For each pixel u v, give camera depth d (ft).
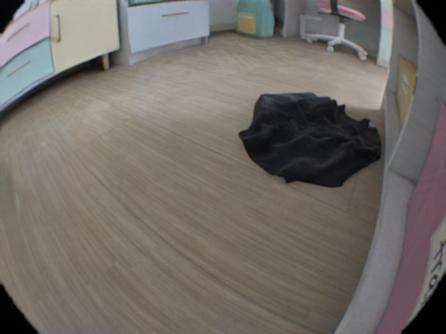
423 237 0.377
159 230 0.967
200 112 1.838
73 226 0.940
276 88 2.286
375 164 1.303
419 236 0.413
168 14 3.134
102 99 2.193
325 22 6.166
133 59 3.370
